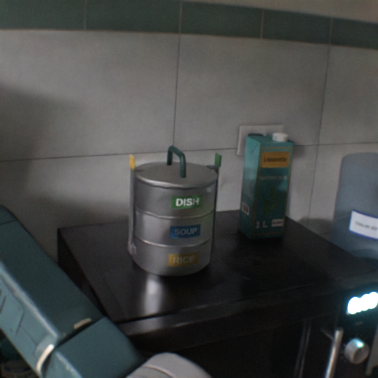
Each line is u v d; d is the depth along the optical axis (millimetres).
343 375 891
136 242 833
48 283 439
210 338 723
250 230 983
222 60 1109
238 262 888
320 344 833
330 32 1209
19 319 426
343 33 1226
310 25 1179
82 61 982
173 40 1048
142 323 689
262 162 946
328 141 1303
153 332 677
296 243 982
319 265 891
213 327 719
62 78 975
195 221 799
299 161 1281
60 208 1051
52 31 939
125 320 692
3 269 430
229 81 1131
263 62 1154
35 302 415
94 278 799
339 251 954
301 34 1175
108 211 1099
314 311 801
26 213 1022
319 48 1208
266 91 1180
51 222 1051
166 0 1016
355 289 829
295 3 1147
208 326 715
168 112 1091
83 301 441
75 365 382
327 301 807
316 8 1175
